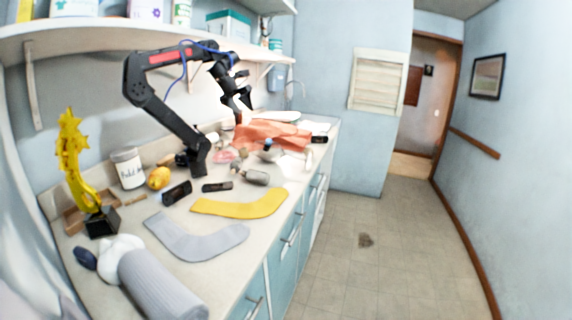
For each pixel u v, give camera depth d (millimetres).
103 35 245
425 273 1131
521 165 799
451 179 1890
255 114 1325
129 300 191
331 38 1595
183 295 184
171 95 674
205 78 834
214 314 212
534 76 611
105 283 199
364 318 882
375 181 2030
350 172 2095
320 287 1099
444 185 2047
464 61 1639
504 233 858
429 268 1167
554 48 356
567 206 354
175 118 446
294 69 1846
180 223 376
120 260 199
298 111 2022
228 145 868
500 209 967
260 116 1210
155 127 636
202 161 560
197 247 319
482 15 1080
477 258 1077
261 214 426
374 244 1451
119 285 207
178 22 445
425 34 1759
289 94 1811
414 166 3051
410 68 2937
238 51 779
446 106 2957
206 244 327
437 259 1235
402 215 1803
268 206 458
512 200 849
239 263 304
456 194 1715
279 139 862
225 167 652
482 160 1316
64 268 183
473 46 1389
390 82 1569
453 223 1631
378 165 1947
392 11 1290
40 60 173
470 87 1533
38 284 62
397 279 1119
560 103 414
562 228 360
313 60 1745
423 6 1536
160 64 362
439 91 2908
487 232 1060
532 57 587
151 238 321
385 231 1592
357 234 1566
